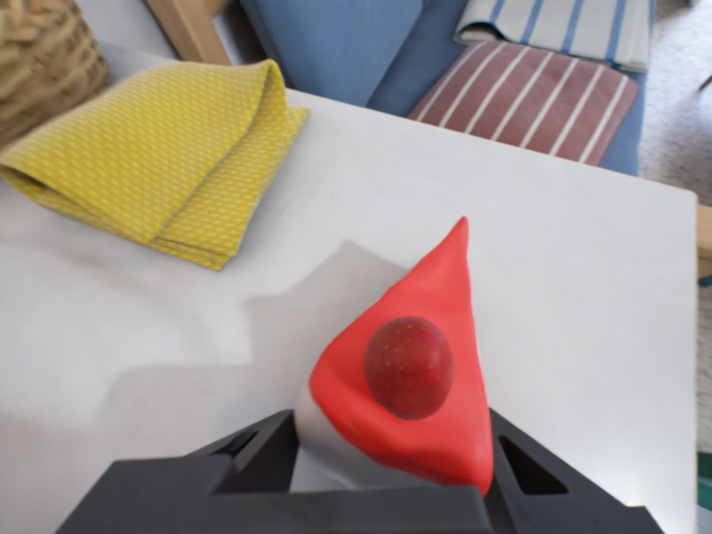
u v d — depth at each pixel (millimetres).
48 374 159
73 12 222
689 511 119
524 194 186
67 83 211
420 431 82
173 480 67
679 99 1258
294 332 160
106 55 279
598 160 561
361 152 209
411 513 55
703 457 446
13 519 133
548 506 73
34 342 167
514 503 75
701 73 1312
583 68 616
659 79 1314
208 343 160
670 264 161
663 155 1146
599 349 146
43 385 157
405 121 218
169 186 175
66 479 139
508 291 161
